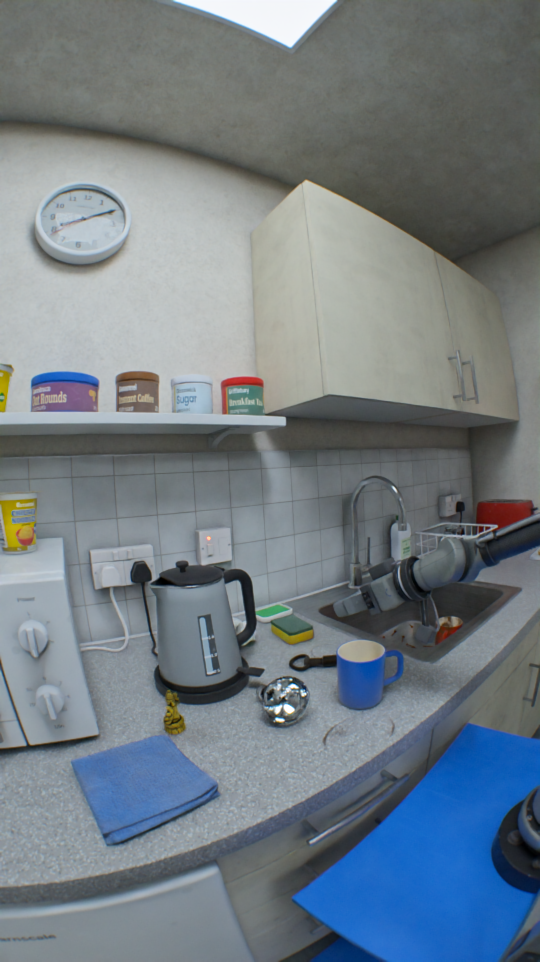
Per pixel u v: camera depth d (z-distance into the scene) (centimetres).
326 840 36.8
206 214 96.7
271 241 94.8
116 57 50.8
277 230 92.0
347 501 118.8
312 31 48.4
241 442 99.7
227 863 27.9
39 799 25.1
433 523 146.9
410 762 47.8
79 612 71.9
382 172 107.4
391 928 16.9
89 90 59.5
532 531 36.3
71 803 26.0
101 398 79.4
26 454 69.1
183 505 88.4
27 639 34.7
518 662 75.0
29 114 60.2
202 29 47.4
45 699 33.7
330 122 84.1
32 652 34.0
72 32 38.4
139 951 14.6
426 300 105.0
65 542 71.9
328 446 116.9
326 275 80.6
